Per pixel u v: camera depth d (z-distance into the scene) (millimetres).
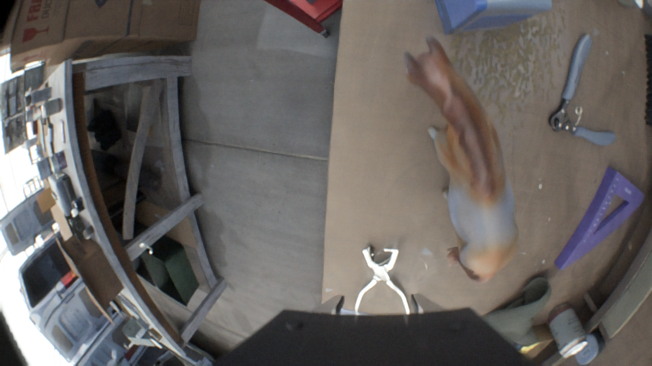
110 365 1193
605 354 153
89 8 331
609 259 246
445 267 298
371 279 326
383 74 223
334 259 322
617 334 151
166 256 1314
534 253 268
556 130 200
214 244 1690
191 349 2413
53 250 1690
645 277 131
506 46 188
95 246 656
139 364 1788
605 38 140
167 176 1260
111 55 1215
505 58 192
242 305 1990
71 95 407
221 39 1079
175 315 2785
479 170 107
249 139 1278
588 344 202
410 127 239
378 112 239
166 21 817
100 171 1359
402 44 209
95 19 394
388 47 212
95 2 347
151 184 1189
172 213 1211
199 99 1237
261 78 1136
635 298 138
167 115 1103
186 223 1378
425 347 51
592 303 247
